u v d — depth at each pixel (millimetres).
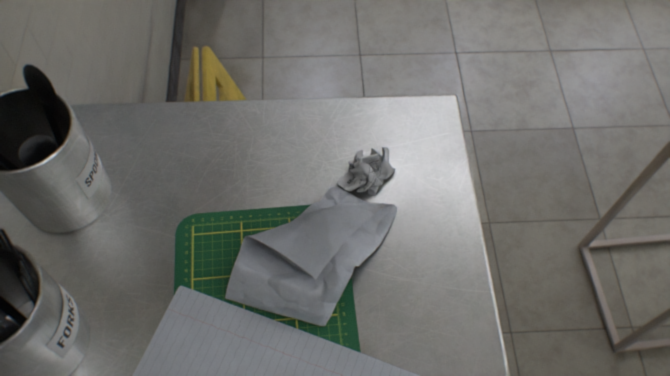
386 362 586
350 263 579
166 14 1773
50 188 568
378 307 612
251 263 606
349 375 576
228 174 682
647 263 1628
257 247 630
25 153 525
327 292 579
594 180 1749
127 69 1360
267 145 702
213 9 2036
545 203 1709
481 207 1698
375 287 622
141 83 1473
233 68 1916
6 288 565
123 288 615
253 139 706
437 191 678
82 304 606
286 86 1886
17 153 630
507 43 1995
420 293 620
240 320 599
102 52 1193
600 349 1513
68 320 532
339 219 609
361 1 2071
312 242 597
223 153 696
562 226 1675
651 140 1822
